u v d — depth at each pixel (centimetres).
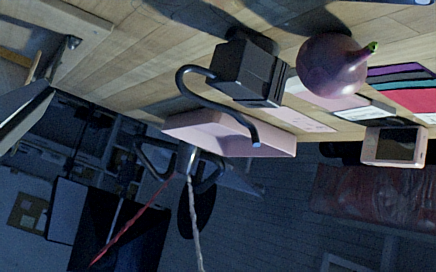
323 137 92.3
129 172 279.0
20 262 604.3
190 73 82.6
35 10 73.1
